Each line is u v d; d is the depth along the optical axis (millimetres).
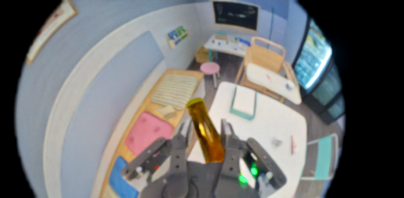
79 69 323
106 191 567
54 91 199
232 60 1476
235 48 882
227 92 403
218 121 362
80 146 423
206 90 1327
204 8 868
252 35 917
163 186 51
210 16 993
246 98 328
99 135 571
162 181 55
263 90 522
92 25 221
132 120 870
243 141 79
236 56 1505
